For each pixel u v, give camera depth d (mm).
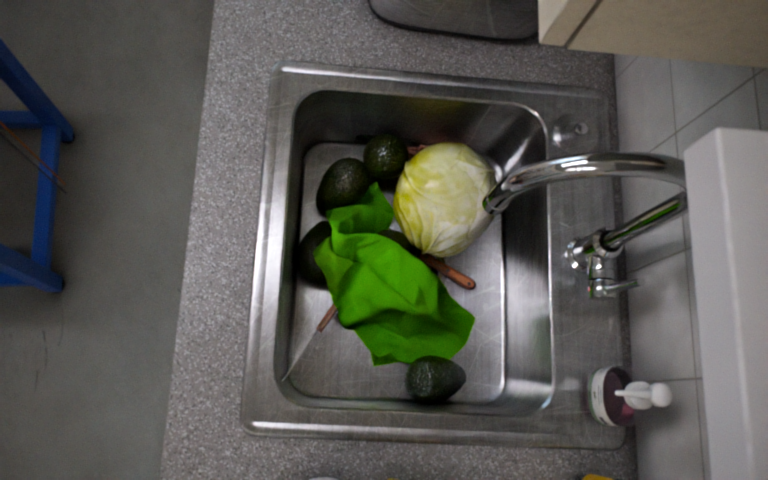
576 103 1004
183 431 834
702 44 448
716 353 402
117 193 1822
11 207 1783
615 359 909
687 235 800
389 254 1017
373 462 847
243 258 896
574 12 421
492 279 1101
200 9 1987
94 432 1665
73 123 1859
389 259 1017
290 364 1032
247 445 837
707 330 412
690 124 809
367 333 1055
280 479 831
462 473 855
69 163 1829
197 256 890
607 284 866
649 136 906
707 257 417
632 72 968
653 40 446
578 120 989
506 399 1014
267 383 856
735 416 380
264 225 906
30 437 1647
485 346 1071
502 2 918
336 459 844
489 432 869
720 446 392
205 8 1990
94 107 1877
